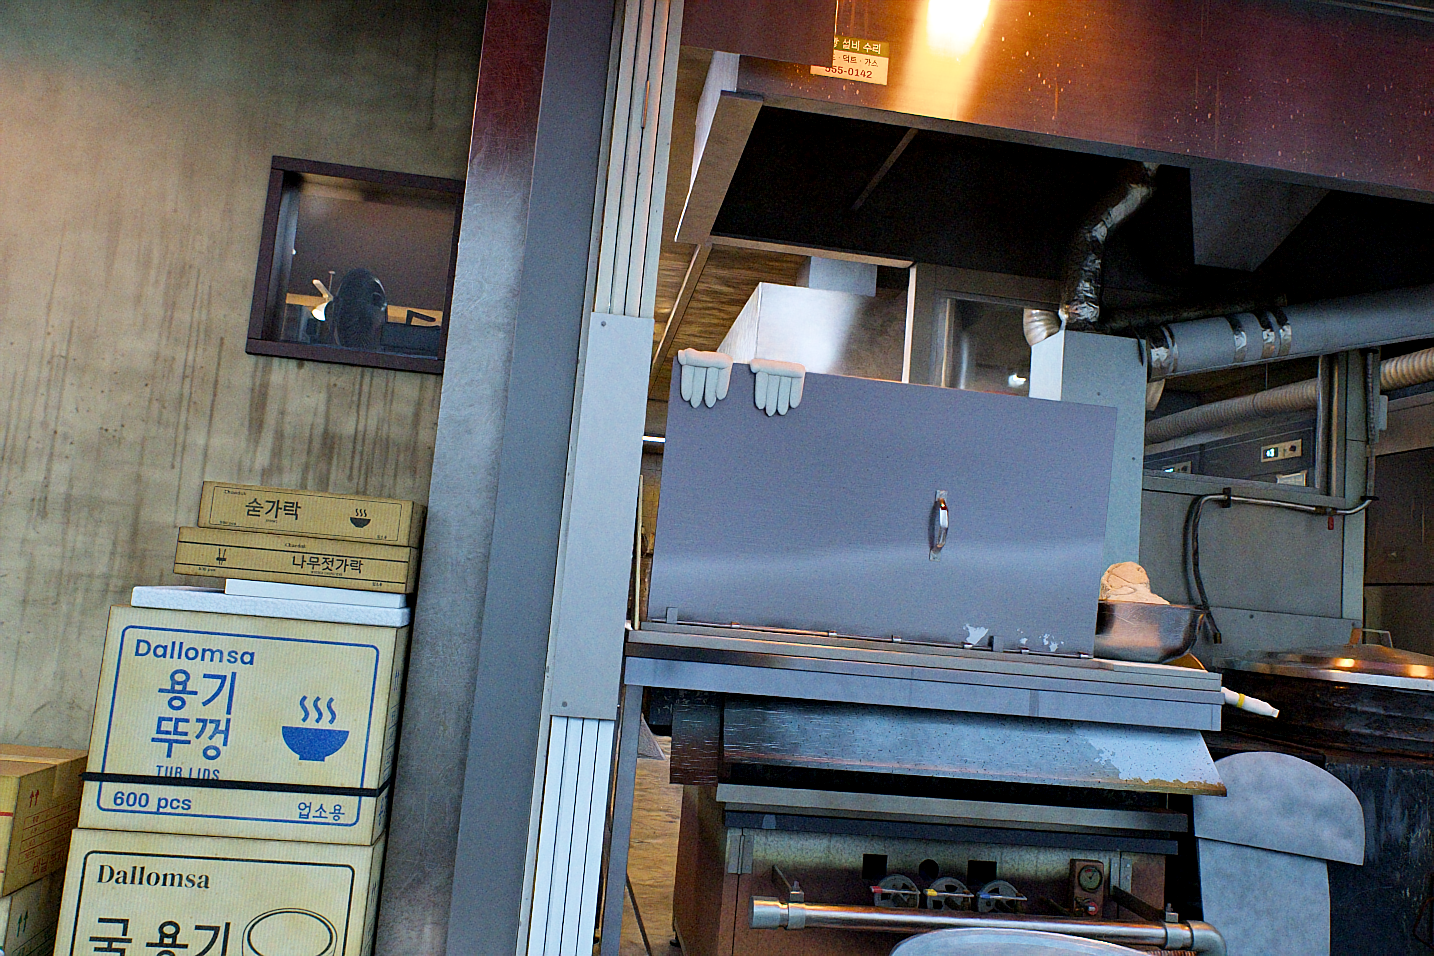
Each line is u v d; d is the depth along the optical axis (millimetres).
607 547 1877
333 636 1896
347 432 2240
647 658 1898
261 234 2248
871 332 5196
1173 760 2035
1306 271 3364
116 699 1842
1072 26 2278
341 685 1889
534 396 1949
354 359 2247
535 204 1984
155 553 2166
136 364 2197
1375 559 4578
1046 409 2062
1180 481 3169
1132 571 2349
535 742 1889
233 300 2235
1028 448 2058
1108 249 3282
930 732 1986
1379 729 2370
